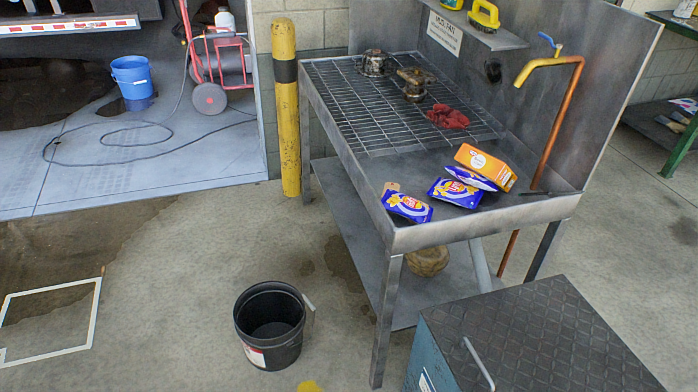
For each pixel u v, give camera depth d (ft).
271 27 6.597
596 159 4.083
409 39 7.039
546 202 4.248
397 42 7.007
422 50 7.006
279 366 5.695
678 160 9.260
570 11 4.087
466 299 4.222
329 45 7.576
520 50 4.824
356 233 6.360
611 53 3.747
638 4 9.053
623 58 3.646
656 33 3.346
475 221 4.091
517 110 5.039
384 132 5.217
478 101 5.754
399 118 5.416
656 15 9.012
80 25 10.705
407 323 5.203
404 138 5.113
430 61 6.815
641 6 9.109
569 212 4.476
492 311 4.125
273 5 6.894
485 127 5.395
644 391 3.567
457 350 3.793
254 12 6.881
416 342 4.324
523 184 4.948
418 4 6.723
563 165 4.494
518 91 4.968
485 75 5.513
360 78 6.334
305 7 7.062
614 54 3.721
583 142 4.196
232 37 9.788
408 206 4.270
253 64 8.015
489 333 3.937
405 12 6.738
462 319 4.043
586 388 3.569
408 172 5.044
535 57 4.621
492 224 4.201
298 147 7.977
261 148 9.324
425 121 5.428
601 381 3.621
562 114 4.271
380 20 6.696
